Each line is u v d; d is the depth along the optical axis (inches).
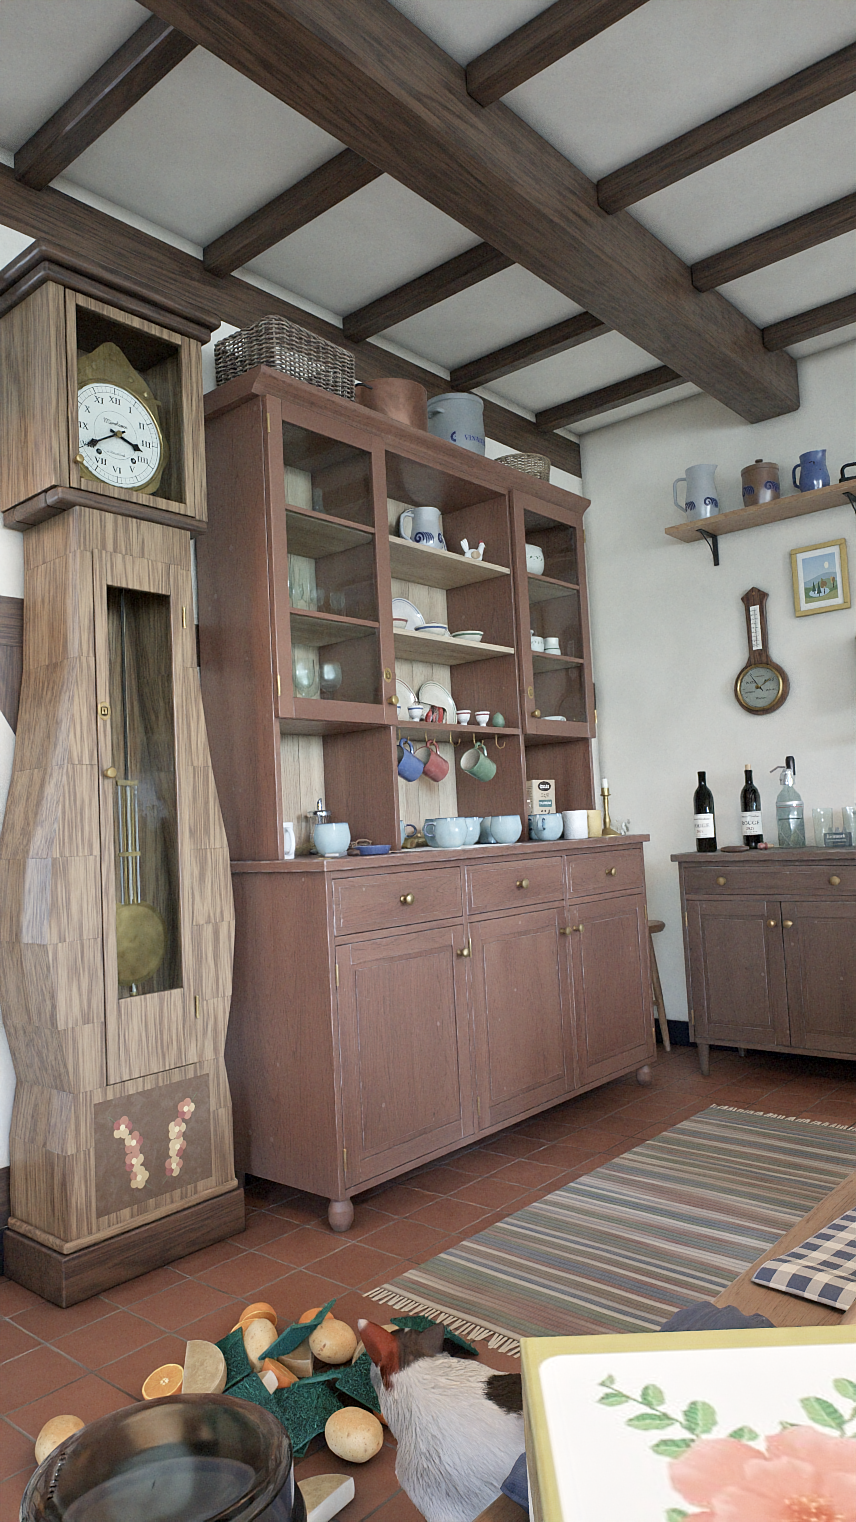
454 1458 45.78
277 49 74.67
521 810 130.22
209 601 105.73
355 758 115.20
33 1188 83.85
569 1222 90.38
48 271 84.98
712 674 155.89
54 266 85.42
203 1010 91.66
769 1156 104.93
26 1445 61.18
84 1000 82.77
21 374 88.72
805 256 120.40
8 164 95.03
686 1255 82.44
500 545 133.29
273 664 98.72
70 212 99.70
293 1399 61.35
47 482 85.26
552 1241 86.49
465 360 142.95
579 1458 6.04
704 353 127.65
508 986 112.57
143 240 106.20
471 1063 106.36
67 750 83.68
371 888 96.85
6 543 91.74
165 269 108.10
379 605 110.52
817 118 96.36
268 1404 60.07
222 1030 93.09
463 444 130.28
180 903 90.63
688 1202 93.63
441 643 121.53
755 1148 107.63
